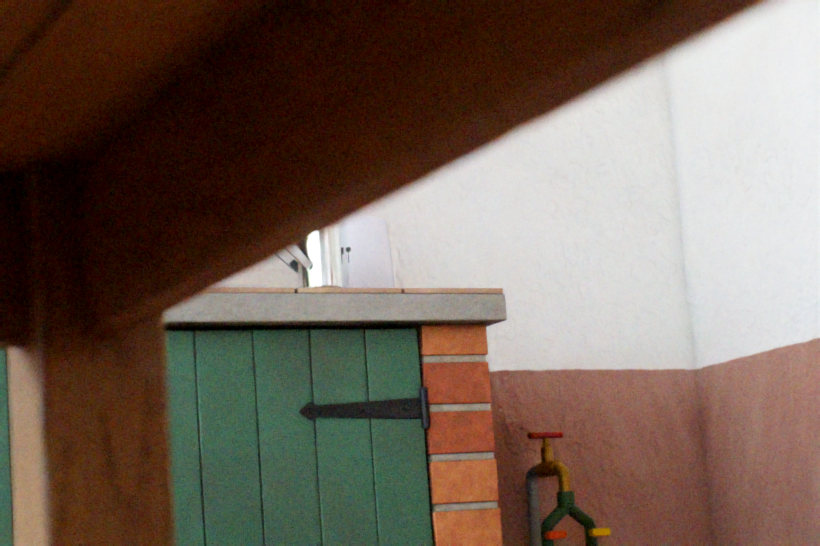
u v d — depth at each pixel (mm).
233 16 787
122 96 899
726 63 3620
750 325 3545
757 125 3528
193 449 2593
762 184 3513
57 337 1009
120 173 955
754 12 499
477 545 2748
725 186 3621
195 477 2587
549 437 3438
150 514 1013
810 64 3385
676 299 3720
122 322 973
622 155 3725
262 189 773
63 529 992
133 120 935
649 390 3656
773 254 3481
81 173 1021
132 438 1016
